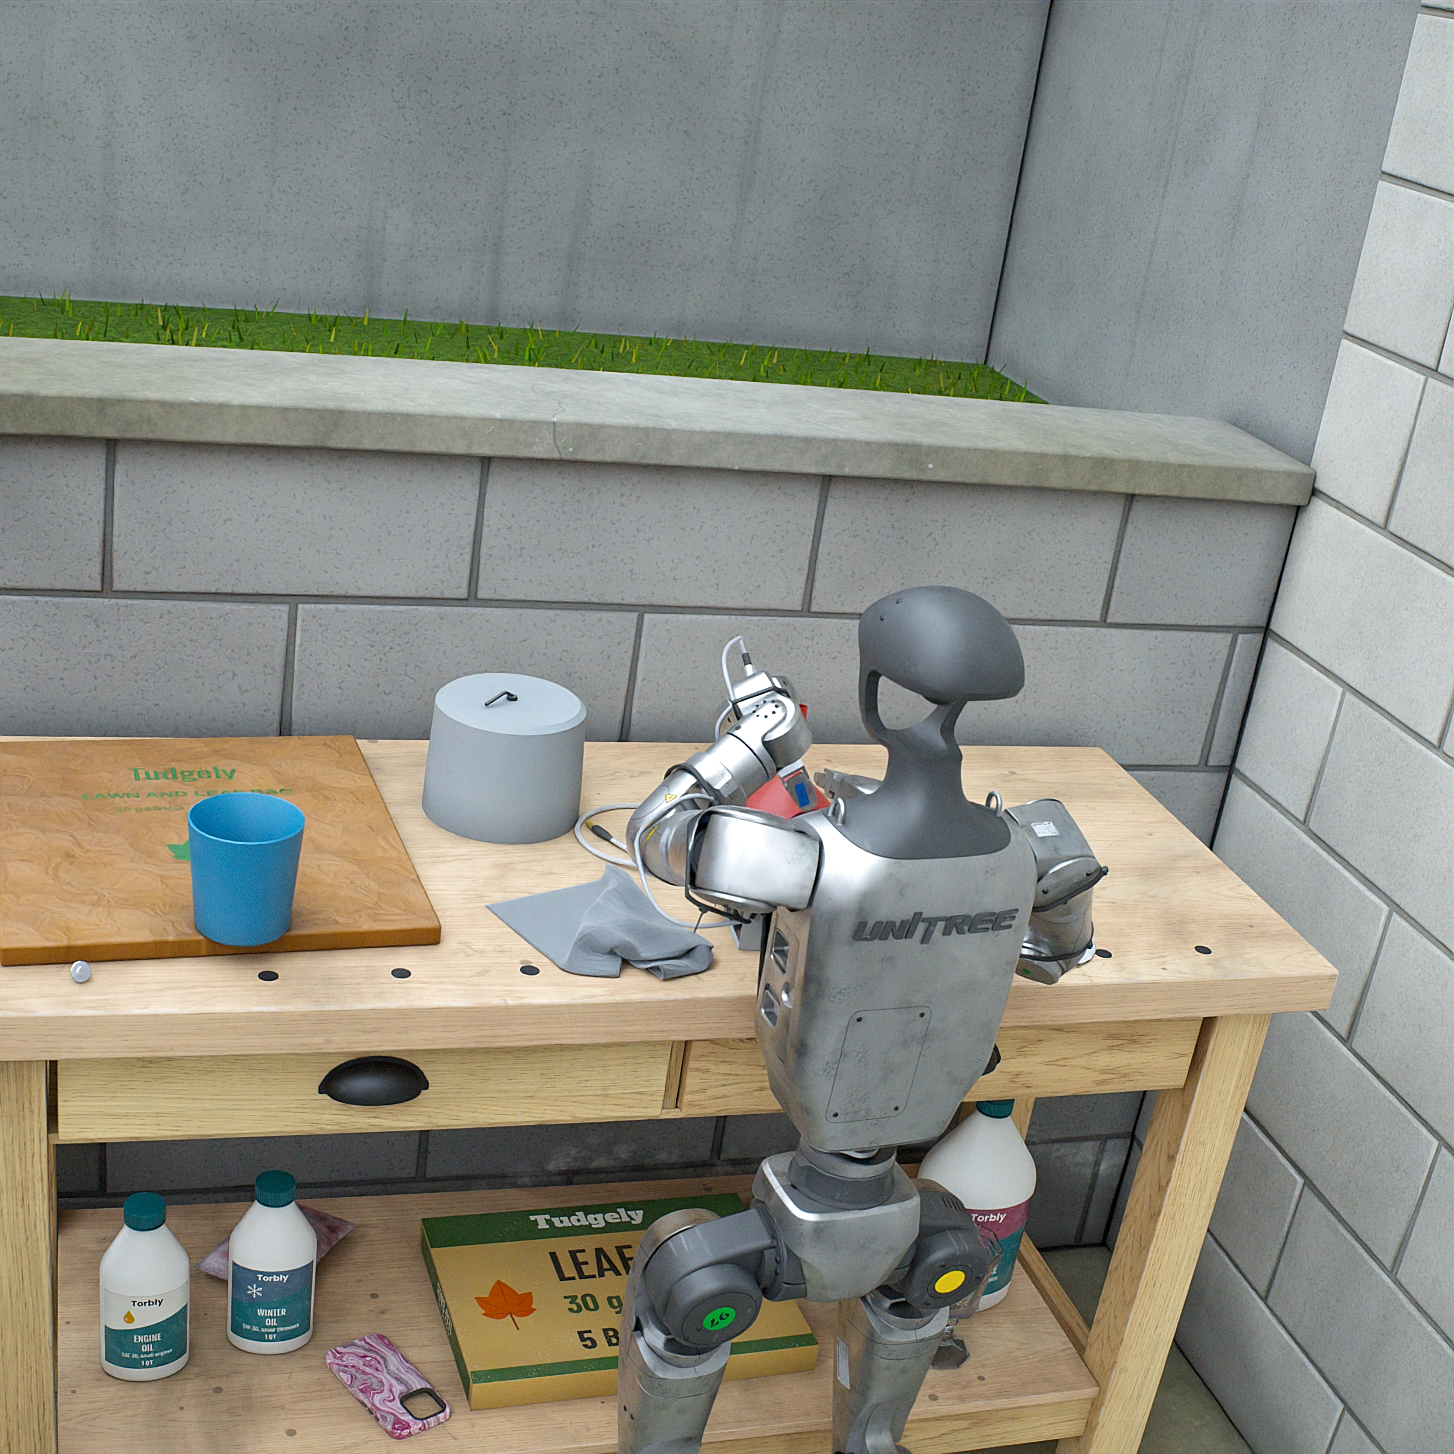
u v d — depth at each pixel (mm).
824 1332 2341
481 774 2029
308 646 2218
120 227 2910
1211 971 2016
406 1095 1819
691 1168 2696
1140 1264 2235
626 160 3093
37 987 1674
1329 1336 2433
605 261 3153
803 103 3136
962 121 3225
